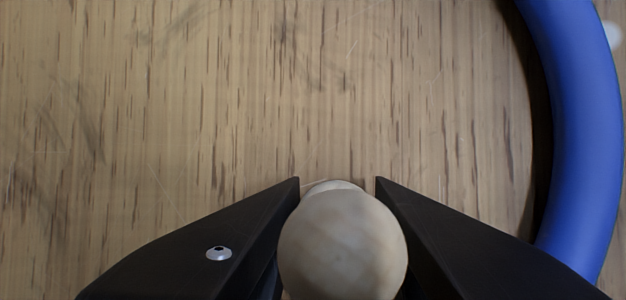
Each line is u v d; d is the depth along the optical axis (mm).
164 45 161
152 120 159
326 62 158
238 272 86
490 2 157
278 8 160
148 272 82
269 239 109
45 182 159
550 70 145
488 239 94
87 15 162
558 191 141
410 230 103
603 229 135
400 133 155
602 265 138
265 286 118
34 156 160
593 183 136
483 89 154
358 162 155
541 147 152
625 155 151
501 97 154
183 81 159
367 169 154
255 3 160
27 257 157
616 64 153
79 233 157
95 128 159
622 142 139
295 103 157
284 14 159
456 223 103
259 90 158
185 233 98
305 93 157
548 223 141
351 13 158
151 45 161
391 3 158
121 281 78
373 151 155
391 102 156
